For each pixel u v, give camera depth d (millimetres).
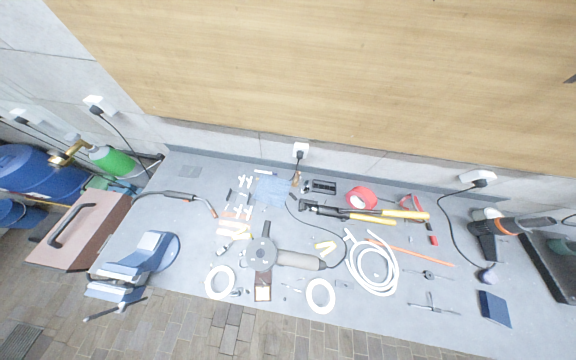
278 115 491
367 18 270
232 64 377
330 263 609
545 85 310
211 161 833
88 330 1120
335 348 1120
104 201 750
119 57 410
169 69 416
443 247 655
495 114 376
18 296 1201
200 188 751
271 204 713
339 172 765
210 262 596
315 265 550
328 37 302
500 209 840
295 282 574
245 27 310
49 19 387
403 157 609
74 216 669
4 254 1335
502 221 595
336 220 696
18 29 422
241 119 533
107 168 749
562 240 693
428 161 605
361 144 542
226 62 375
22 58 502
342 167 741
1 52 495
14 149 1065
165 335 1121
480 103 360
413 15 258
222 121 558
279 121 512
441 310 536
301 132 540
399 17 263
